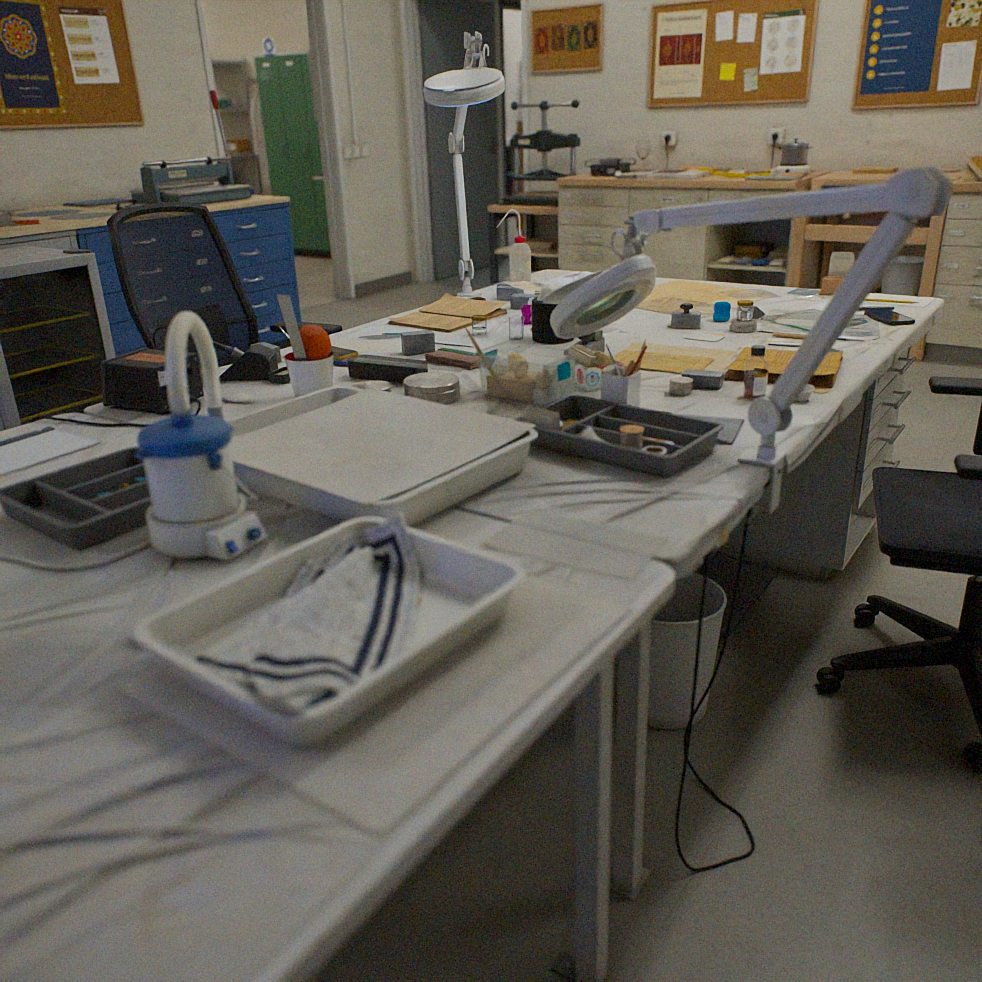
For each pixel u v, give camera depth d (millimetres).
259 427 1743
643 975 1520
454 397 1973
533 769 1988
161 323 2809
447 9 7068
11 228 3979
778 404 1531
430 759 895
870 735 2063
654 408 1891
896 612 2371
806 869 1715
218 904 745
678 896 1665
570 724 2127
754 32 5455
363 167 6835
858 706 2160
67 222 4155
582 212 5737
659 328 2552
